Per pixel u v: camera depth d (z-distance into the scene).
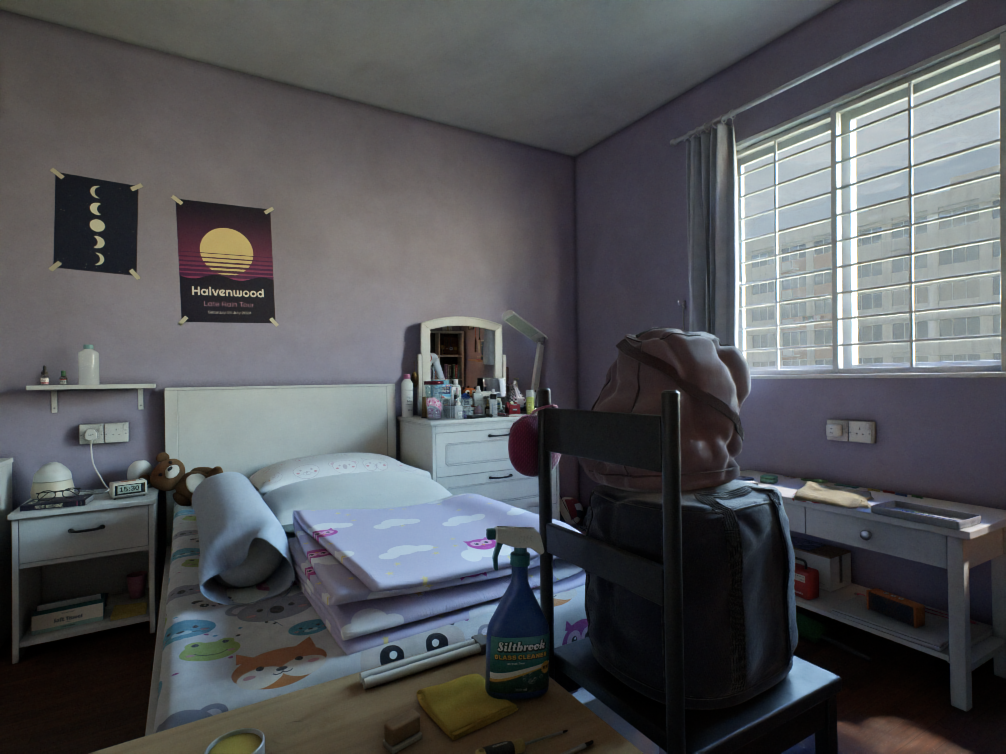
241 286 2.732
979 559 1.705
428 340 3.128
